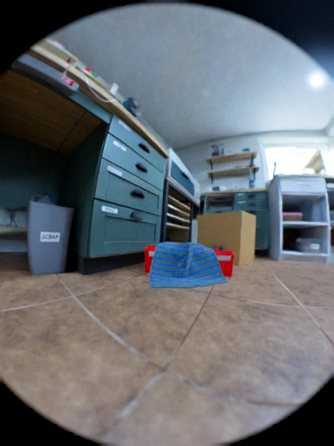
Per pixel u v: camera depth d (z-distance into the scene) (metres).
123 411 0.065
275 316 0.241
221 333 0.216
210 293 0.423
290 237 1.347
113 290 0.396
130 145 0.606
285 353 0.123
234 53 0.580
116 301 0.330
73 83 0.273
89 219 0.466
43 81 0.199
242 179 1.797
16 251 0.584
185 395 0.092
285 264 0.828
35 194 0.667
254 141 1.682
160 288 0.454
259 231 1.315
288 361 0.104
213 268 0.587
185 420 0.057
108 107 0.455
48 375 0.077
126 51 0.660
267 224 1.269
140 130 0.631
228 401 0.074
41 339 0.131
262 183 1.627
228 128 1.727
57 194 0.811
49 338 0.142
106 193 0.510
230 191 1.507
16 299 0.198
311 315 0.195
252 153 1.575
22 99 0.253
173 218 1.168
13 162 0.497
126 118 0.537
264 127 1.483
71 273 0.477
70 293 0.321
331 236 0.994
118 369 0.127
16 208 0.552
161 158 0.876
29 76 0.149
